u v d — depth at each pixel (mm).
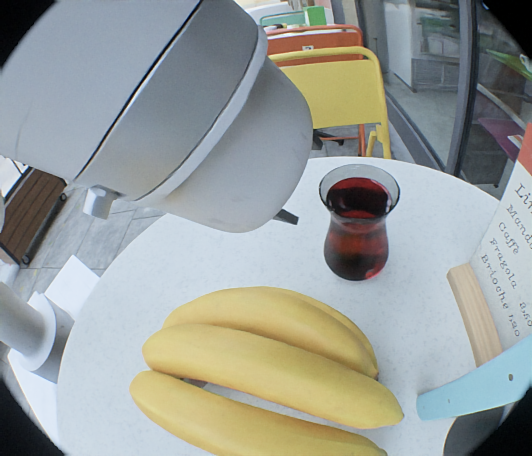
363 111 559
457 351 166
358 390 112
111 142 50
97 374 209
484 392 68
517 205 125
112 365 216
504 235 144
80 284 427
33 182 1598
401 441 132
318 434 104
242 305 163
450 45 1687
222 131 62
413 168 319
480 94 808
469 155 1050
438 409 109
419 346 181
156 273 287
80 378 206
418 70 1855
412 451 123
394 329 197
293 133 96
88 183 62
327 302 228
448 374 156
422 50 1784
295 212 307
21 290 1367
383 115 553
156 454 151
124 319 252
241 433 97
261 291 172
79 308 389
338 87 539
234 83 58
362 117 566
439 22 1655
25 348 232
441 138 1541
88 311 266
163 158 59
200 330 141
